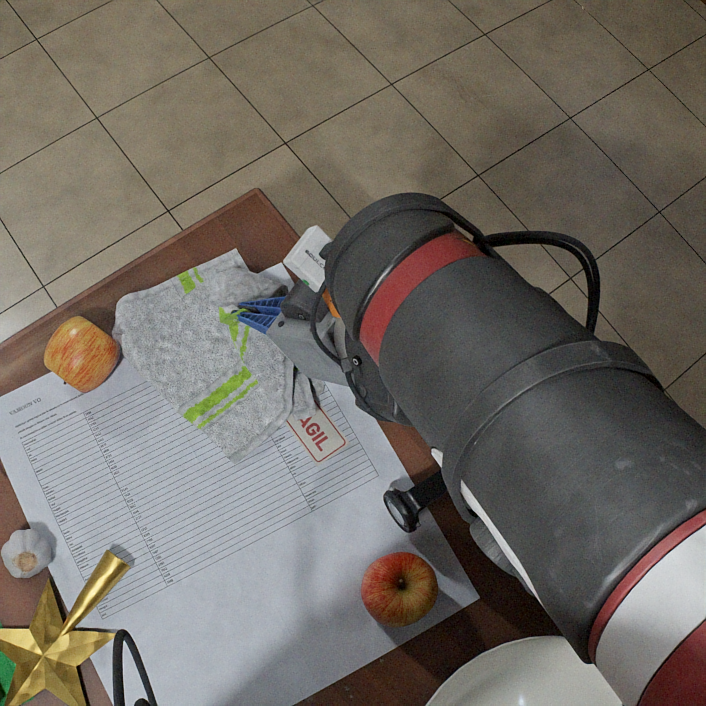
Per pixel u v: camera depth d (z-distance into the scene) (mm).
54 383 914
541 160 1939
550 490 284
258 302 816
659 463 263
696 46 2101
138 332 903
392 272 417
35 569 812
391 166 1921
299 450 892
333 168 1915
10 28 2066
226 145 1934
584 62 2058
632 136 1975
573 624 269
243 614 830
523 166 1931
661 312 1800
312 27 2073
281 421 889
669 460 263
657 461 264
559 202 1897
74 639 801
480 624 829
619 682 253
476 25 2091
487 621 830
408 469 887
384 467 886
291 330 693
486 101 1998
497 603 837
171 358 907
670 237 1872
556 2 2135
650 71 2058
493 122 1975
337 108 1978
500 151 1944
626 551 251
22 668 791
